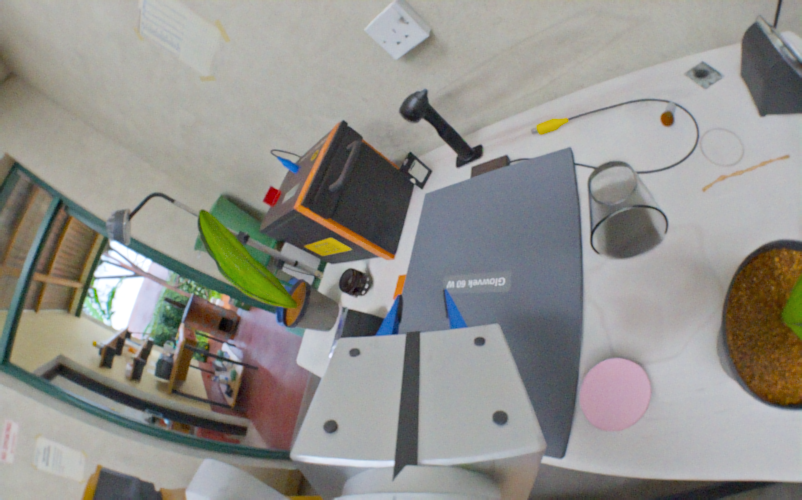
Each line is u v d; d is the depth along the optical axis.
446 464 0.075
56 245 1.660
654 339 0.217
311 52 0.521
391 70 0.535
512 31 0.396
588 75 0.418
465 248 0.450
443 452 0.079
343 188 0.531
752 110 0.173
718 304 0.175
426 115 0.484
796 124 0.118
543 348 0.291
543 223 0.364
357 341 0.149
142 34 0.453
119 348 2.120
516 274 0.362
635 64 0.356
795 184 0.120
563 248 0.327
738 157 0.189
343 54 0.516
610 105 0.368
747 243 0.164
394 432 0.090
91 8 0.326
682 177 0.249
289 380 2.118
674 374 0.185
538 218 0.374
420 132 0.685
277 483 1.355
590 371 0.237
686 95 0.264
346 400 0.108
